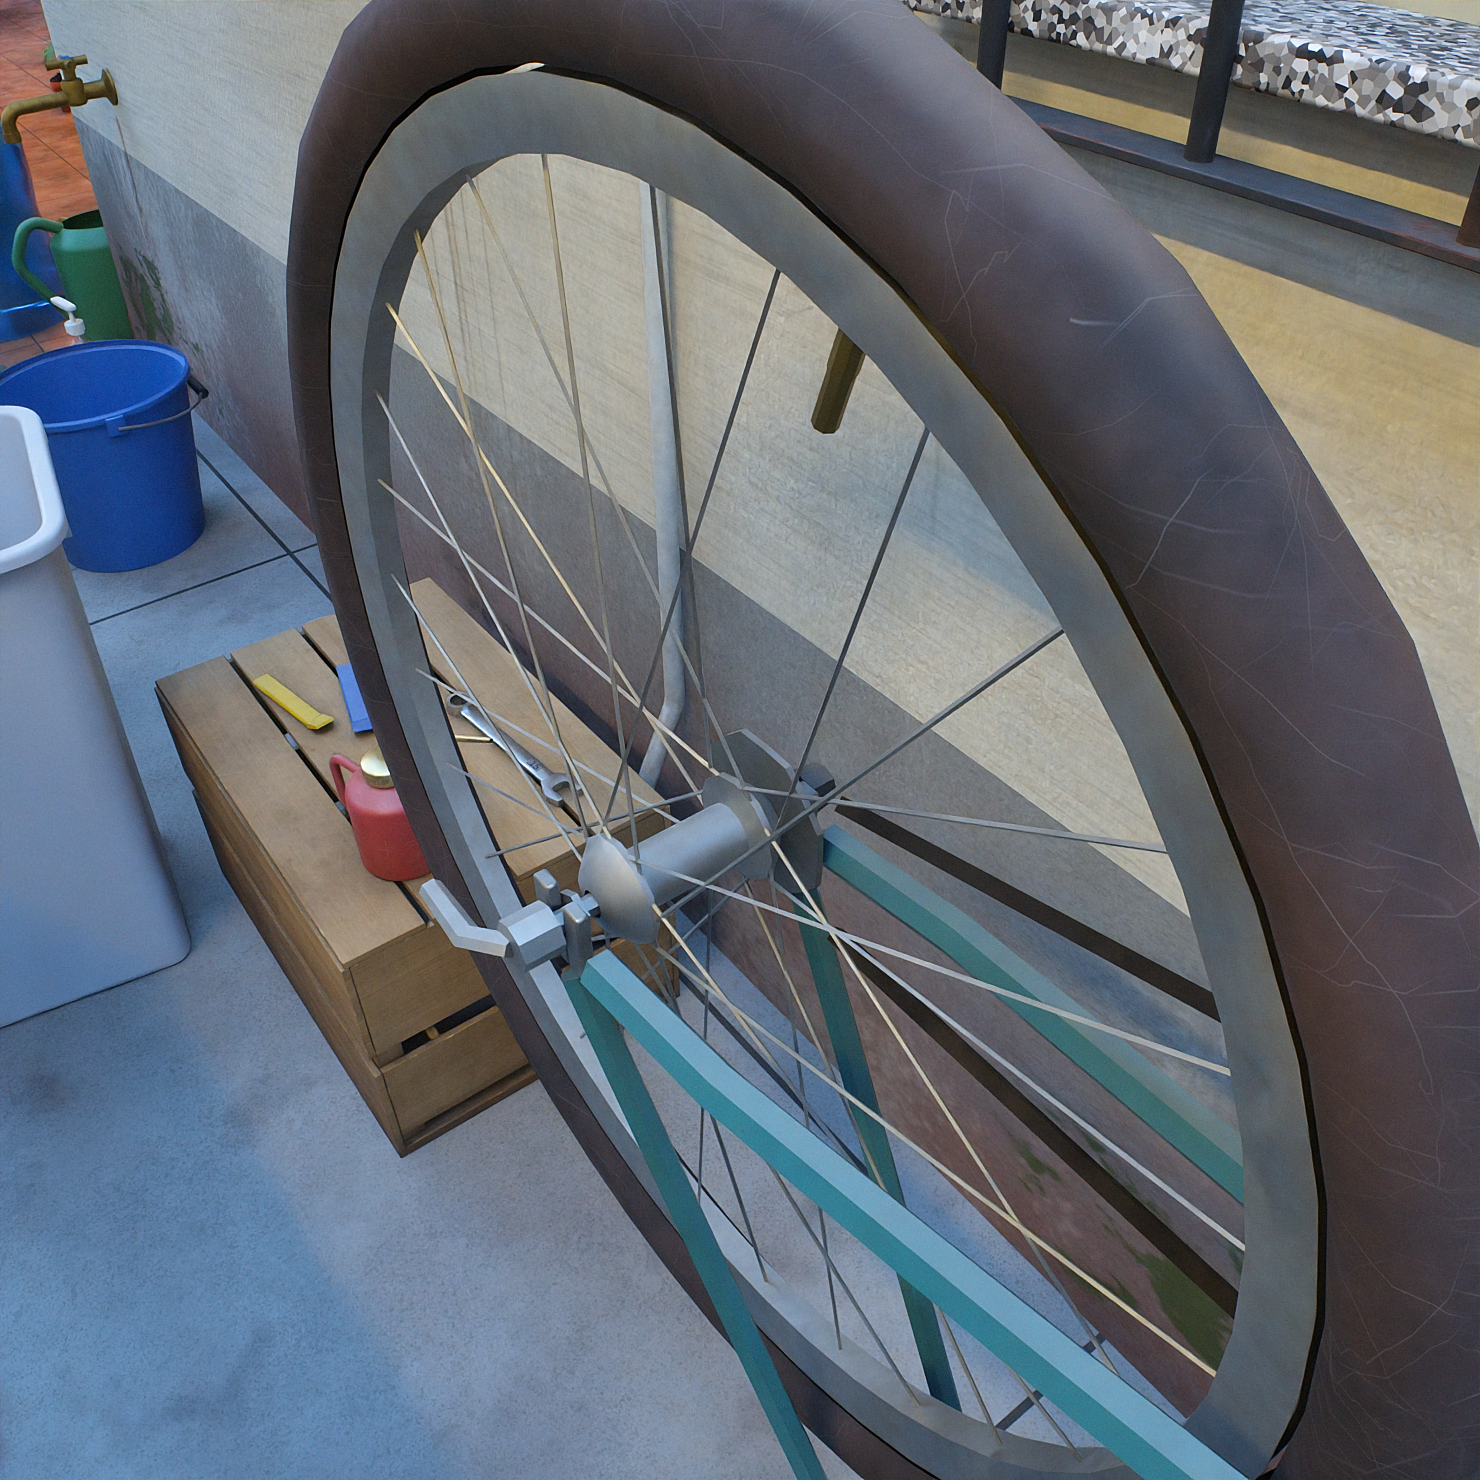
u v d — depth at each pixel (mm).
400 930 975
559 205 977
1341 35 465
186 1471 911
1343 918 231
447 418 1324
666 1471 916
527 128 372
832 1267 538
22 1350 977
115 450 1716
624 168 344
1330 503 235
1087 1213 940
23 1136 1127
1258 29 470
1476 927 231
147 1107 1153
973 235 240
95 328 2477
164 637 1722
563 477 1159
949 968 961
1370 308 504
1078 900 805
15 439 1145
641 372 978
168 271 2031
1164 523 230
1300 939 241
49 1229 1058
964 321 248
